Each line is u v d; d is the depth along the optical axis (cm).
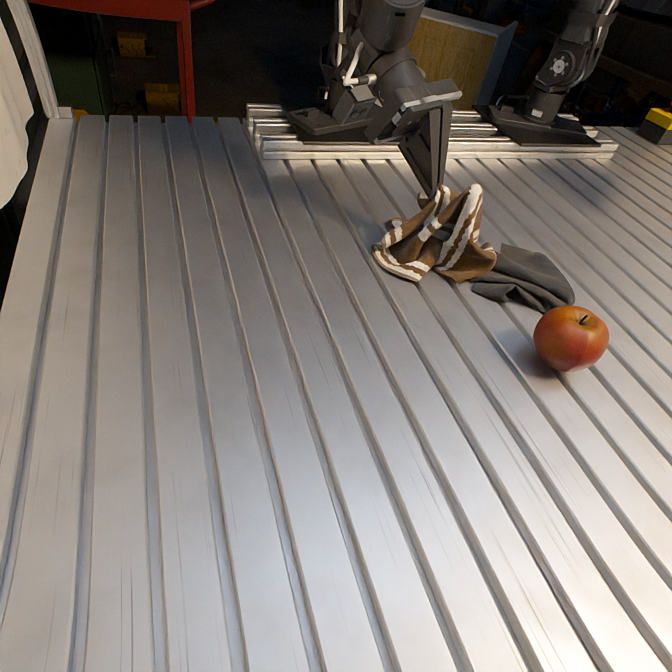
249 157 76.8
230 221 63.1
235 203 66.4
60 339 45.1
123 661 28.3
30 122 137.8
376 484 38.6
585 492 40.7
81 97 234.7
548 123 92.3
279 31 482.4
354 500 37.4
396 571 34.0
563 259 67.1
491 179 82.8
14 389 40.5
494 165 87.2
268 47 437.2
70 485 35.3
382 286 58.7
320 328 50.8
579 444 44.3
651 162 99.4
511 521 37.9
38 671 27.7
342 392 44.9
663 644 33.2
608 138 106.3
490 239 68.4
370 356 48.8
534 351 52.6
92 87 233.0
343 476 38.7
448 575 34.3
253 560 33.3
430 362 49.5
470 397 46.6
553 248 68.9
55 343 44.6
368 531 35.8
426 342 51.4
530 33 644.0
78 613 30.7
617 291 63.9
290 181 73.0
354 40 55.7
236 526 34.8
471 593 33.6
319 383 45.3
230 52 411.9
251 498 36.4
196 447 38.9
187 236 59.4
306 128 77.7
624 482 41.9
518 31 621.5
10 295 48.3
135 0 161.0
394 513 37.1
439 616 33.4
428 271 60.9
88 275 51.9
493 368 49.9
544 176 86.7
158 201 64.1
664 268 69.1
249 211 65.5
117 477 36.3
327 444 40.7
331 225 65.7
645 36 218.6
